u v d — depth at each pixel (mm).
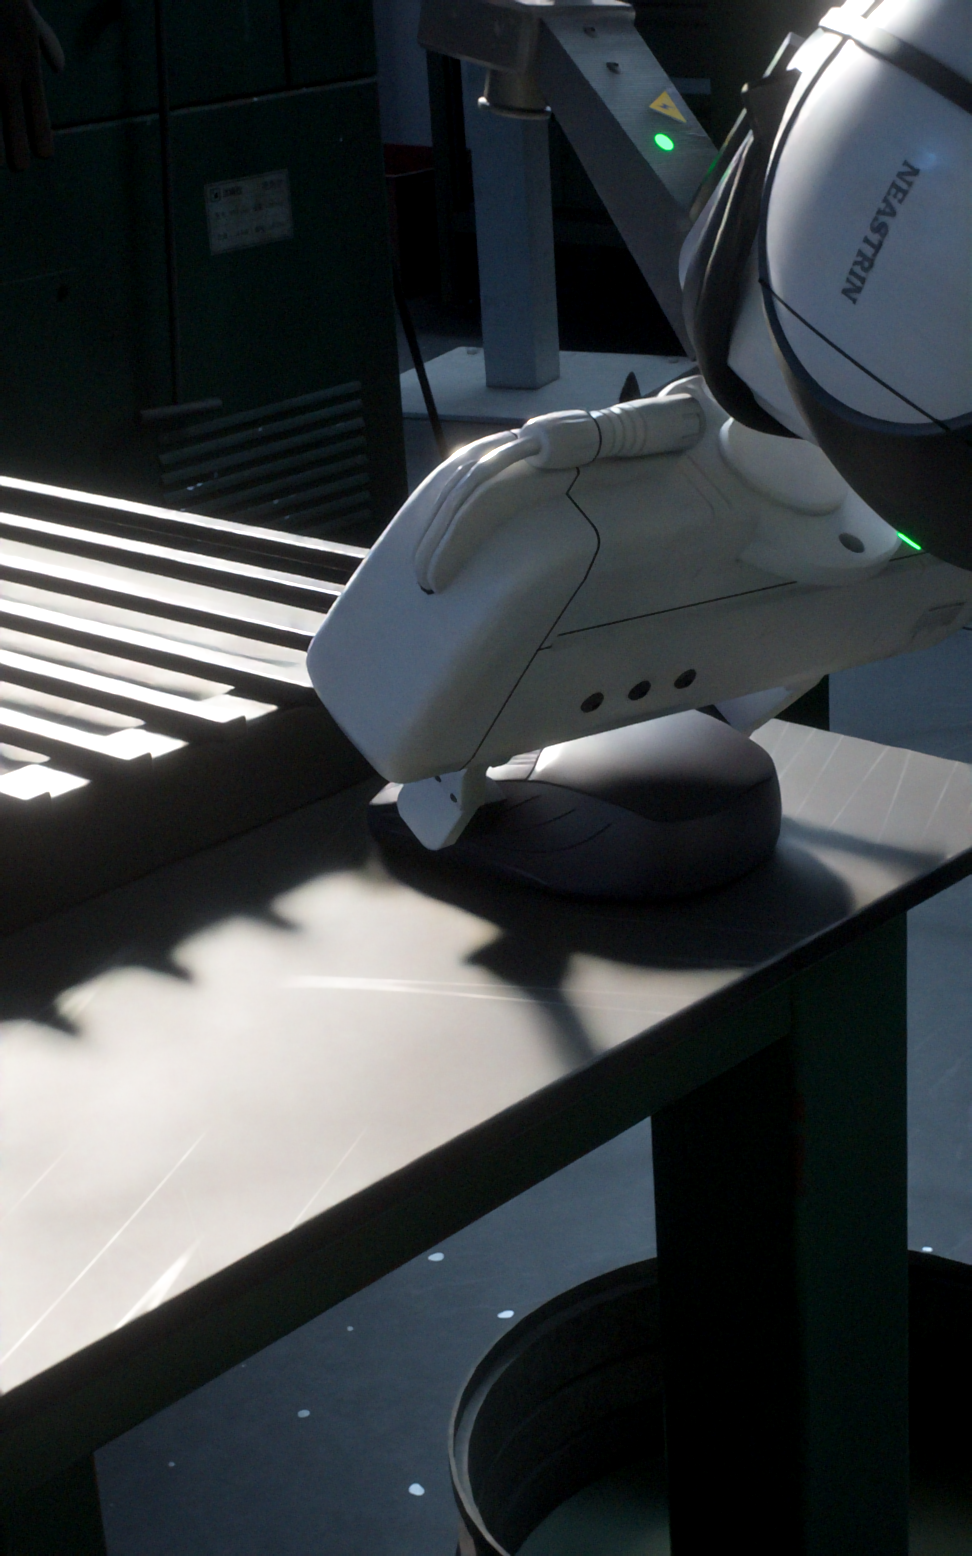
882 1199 701
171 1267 477
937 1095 2155
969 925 2460
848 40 391
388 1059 549
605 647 557
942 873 629
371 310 2970
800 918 604
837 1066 670
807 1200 674
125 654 714
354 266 2936
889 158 374
